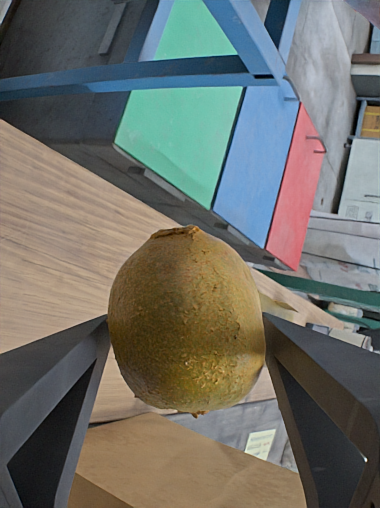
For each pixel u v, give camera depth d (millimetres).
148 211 374
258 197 972
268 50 384
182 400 118
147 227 377
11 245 263
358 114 4341
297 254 1278
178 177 696
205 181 768
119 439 343
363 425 73
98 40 640
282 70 417
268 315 138
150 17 502
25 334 283
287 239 1181
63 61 670
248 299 120
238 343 115
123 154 590
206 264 118
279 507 284
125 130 573
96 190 317
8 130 246
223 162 827
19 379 85
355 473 98
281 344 121
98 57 628
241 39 361
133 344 118
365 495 72
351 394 78
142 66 485
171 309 113
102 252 335
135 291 119
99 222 326
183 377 114
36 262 282
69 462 104
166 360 114
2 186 250
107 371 363
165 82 477
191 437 386
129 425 379
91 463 292
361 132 4098
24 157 259
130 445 337
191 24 651
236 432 647
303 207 1254
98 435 342
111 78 506
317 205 3544
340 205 3841
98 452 312
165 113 639
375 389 79
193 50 668
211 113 746
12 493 72
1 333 266
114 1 460
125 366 124
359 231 1571
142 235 373
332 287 1327
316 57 2993
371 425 70
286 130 1049
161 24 513
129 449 329
